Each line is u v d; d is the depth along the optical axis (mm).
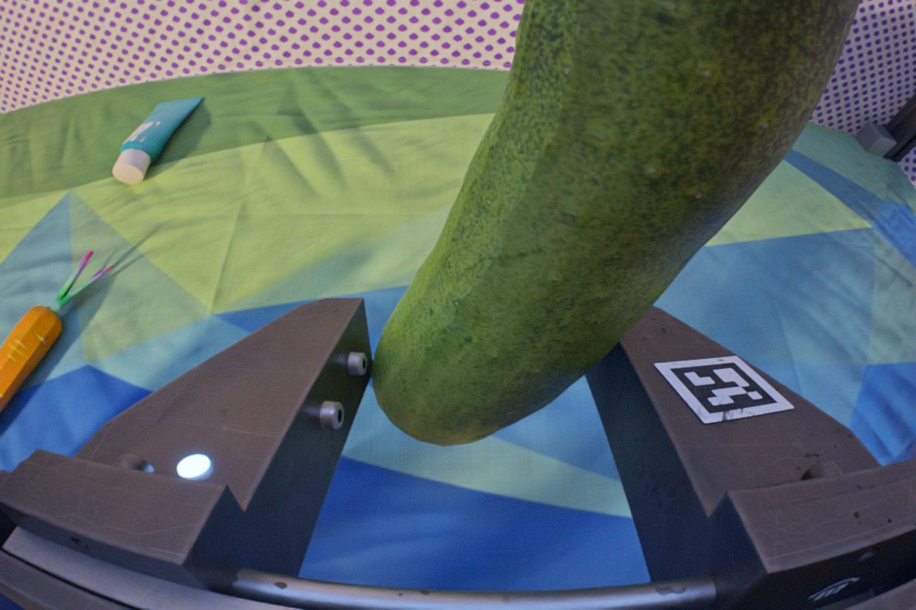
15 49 280
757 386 72
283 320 100
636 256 58
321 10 333
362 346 111
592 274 62
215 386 75
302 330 96
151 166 315
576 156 50
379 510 212
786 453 55
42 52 299
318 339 92
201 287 266
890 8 255
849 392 266
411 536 207
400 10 340
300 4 324
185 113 337
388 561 199
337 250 287
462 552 205
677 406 68
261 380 77
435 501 217
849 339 289
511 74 53
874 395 266
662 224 52
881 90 370
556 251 62
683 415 66
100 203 293
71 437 208
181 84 374
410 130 351
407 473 224
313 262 281
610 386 94
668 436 62
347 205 306
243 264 277
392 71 395
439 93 381
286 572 57
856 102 399
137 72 363
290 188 311
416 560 201
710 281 301
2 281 251
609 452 237
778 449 56
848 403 261
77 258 268
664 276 65
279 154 328
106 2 271
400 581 195
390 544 204
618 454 85
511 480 226
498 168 61
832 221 354
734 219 336
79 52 317
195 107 350
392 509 213
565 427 243
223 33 341
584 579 200
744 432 61
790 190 367
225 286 268
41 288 253
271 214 298
